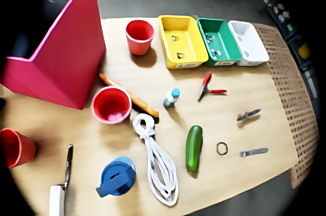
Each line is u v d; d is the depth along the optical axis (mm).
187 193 452
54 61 254
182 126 513
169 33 619
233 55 621
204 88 552
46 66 236
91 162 422
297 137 796
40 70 227
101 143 444
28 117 416
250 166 523
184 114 528
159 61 571
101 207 392
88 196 394
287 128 617
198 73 593
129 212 403
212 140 522
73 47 307
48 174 386
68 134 430
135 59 552
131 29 514
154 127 492
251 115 547
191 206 442
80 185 398
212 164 496
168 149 481
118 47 553
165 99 476
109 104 475
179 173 465
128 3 1758
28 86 319
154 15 1778
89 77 453
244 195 1351
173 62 504
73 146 424
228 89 602
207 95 572
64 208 369
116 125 469
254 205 1340
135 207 411
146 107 465
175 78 564
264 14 2407
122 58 542
